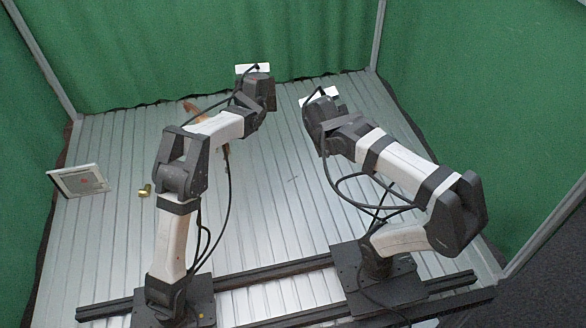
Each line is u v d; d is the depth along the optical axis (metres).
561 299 1.698
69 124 1.609
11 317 0.914
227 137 0.852
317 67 1.558
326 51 1.532
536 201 0.873
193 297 0.939
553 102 0.765
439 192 0.606
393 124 1.383
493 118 0.963
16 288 0.941
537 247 0.856
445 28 1.090
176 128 0.746
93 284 1.007
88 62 1.332
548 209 0.842
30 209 1.079
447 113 1.157
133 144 1.366
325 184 1.209
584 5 0.665
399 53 1.395
